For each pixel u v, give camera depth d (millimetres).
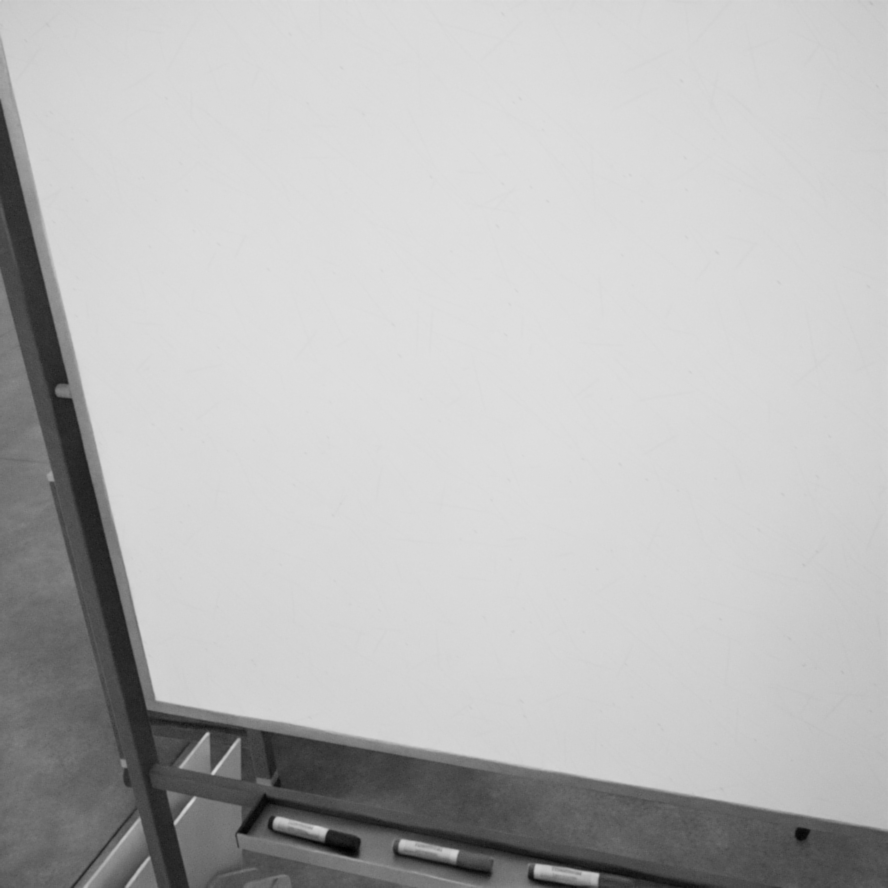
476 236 1085
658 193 1009
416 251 1112
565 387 1120
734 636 1175
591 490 1159
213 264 1198
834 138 940
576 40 977
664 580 1175
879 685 1142
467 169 1059
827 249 980
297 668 1407
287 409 1245
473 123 1039
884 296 980
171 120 1143
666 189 1005
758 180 975
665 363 1074
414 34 1023
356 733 1420
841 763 1196
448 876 1386
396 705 1377
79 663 3274
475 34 1004
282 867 2508
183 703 1505
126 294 1253
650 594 1188
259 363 1232
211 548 1371
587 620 1229
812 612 1133
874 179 943
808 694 1174
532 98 1011
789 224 982
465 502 1218
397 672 1354
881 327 992
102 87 1154
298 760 2820
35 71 1172
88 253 1247
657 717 1252
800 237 983
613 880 1336
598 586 1206
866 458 1047
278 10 1056
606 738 1289
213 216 1174
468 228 1084
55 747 2944
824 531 1092
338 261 1146
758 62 936
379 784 2719
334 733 1430
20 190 1270
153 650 1481
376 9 1025
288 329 1201
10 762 2906
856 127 931
